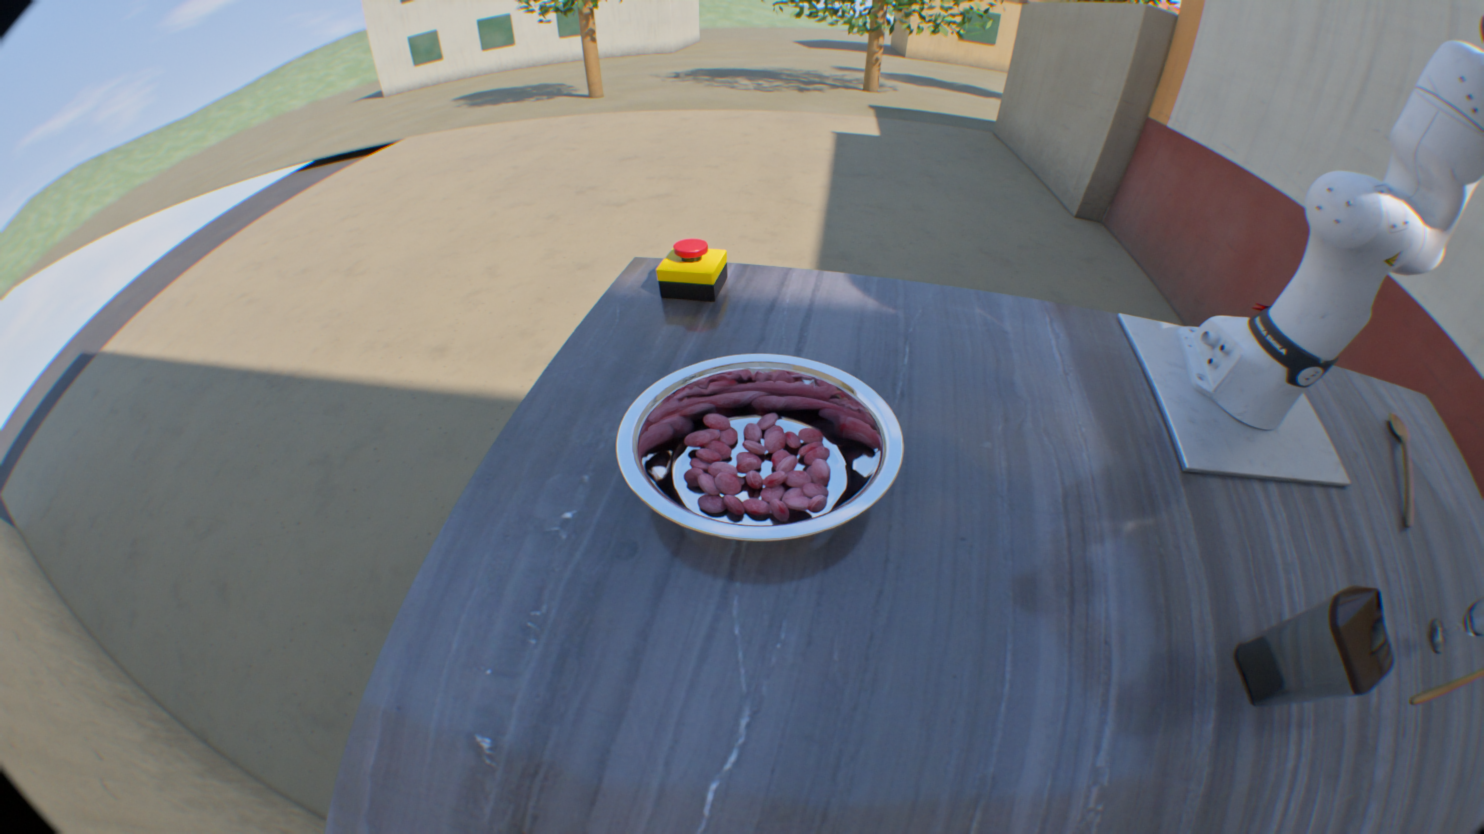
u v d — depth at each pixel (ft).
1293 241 4.039
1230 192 5.056
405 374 5.419
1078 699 0.969
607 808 0.785
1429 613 0.848
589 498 1.413
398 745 0.823
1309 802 0.496
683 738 0.938
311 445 4.587
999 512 1.393
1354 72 2.013
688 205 8.590
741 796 0.831
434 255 7.546
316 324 6.236
